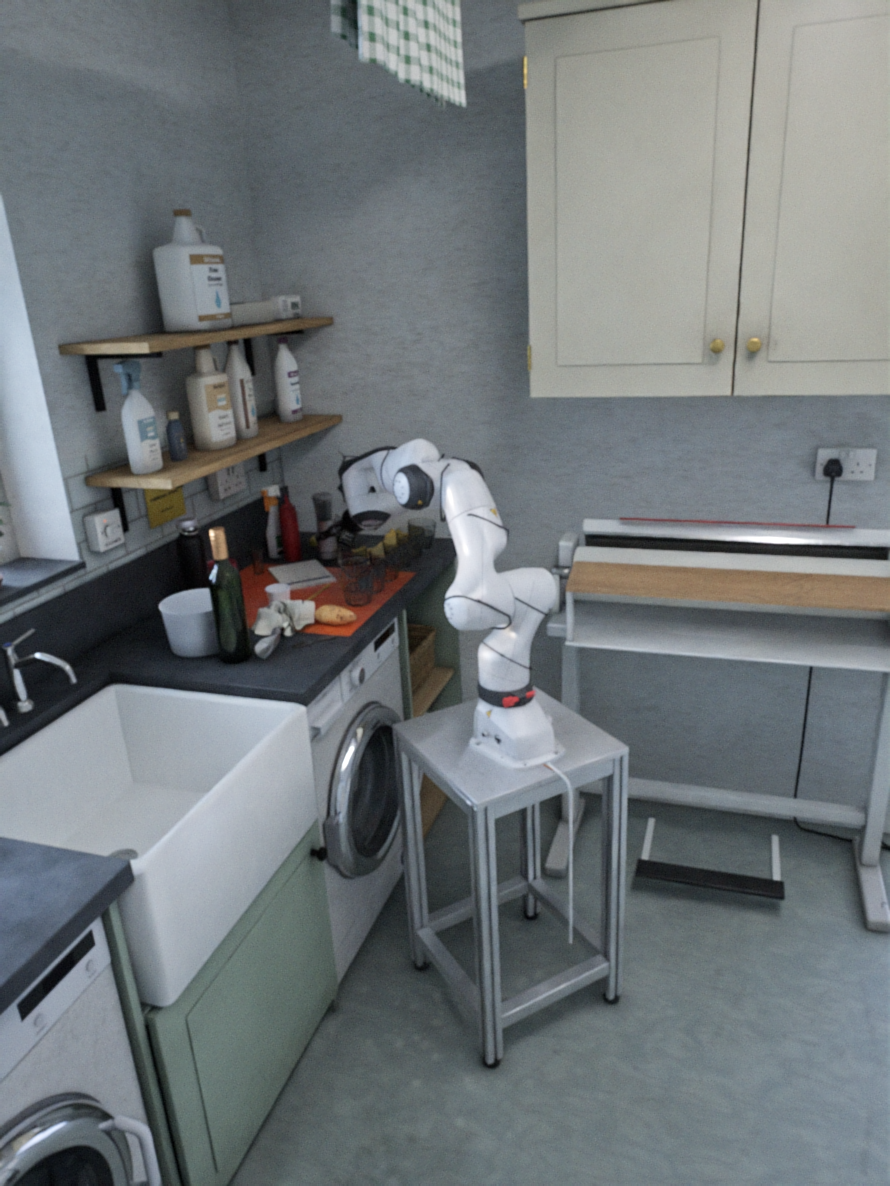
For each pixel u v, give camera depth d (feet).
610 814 6.370
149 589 7.469
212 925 4.987
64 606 6.529
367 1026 6.922
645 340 6.766
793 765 8.965
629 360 6.855
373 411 9.028
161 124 7.289
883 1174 5.623
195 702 6.161
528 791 5.856
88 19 6.437
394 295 8.531
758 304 6.443
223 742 6.212
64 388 6.439
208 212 7.990
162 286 6.956
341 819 6.807
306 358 9.052
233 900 5.189
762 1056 6.488
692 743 9.231
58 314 6.337
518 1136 5.984
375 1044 6.756
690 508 8.366
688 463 8.223
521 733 6.028
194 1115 5.055
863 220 6.049
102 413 6.837
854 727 8.625
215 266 7.120
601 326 6.831
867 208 6.017
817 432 7.780
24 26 5.890
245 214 8.570
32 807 5.680
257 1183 5.766
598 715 9.462
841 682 8.507
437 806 9.615
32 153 6.020
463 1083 6.394
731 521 7.584
